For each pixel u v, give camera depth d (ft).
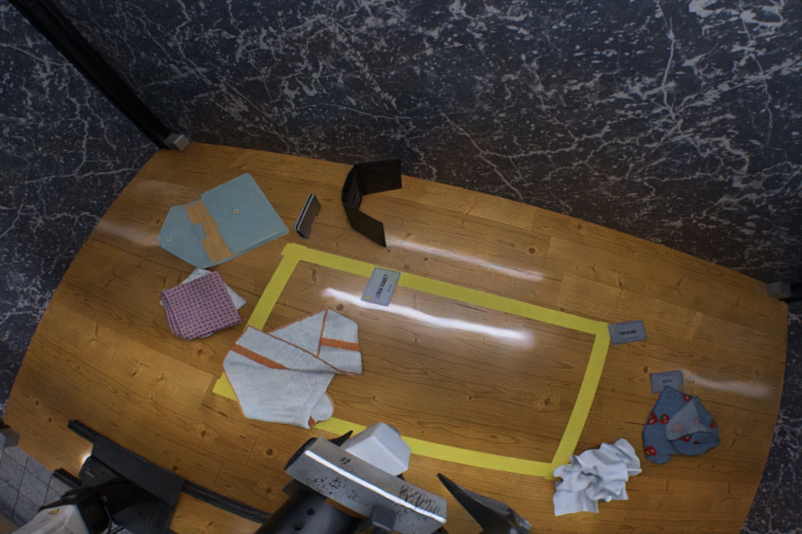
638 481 1.343
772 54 0.524
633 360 1.596
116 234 1.886
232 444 1.448
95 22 0.954
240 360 1.529
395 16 0.861
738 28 0.506
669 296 1.725
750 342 1.604
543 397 1.541
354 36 0.989
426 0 0.768
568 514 1.297
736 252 1.578
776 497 1.094
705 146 0.989
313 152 1.983
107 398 1.504
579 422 1.486
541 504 1.328
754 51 0.545
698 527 1.191
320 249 1.830
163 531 1.163
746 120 0.784
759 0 0.408
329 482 0.478
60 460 1.335
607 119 1.075
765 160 0.899
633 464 1.339
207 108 1.672
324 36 1.010
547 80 0.989
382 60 1.097
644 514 1.262
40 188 1.396
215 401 1.529
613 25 0.671
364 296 1.729
